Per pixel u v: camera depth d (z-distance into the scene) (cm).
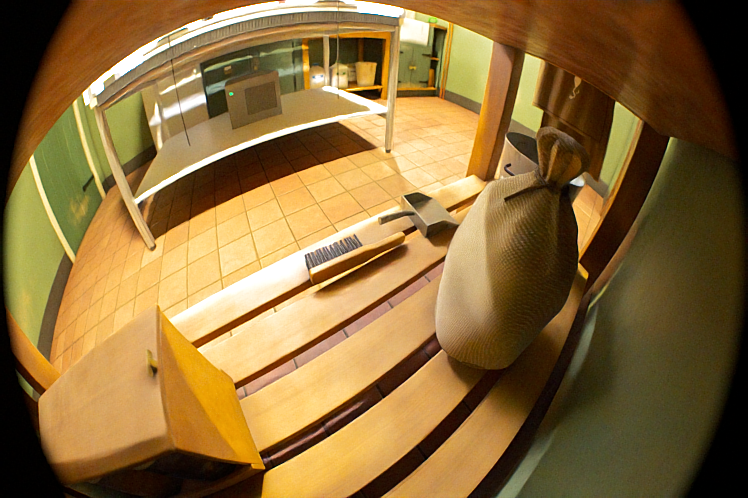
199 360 22.1
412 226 58.7
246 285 43.9
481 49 188.6
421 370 35.3
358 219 90.6
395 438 28.3
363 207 96.0
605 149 43.2
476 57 198.7
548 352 36.3
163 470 10.1
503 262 22.0
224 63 120.2
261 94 99.7
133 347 12.7
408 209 59.4
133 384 10.5
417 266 49.9
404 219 60.1
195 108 125.8
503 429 28.1
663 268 15.7
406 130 163.4
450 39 210.6
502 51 50.6
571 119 48.5
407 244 54.2
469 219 29.2
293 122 101.6
